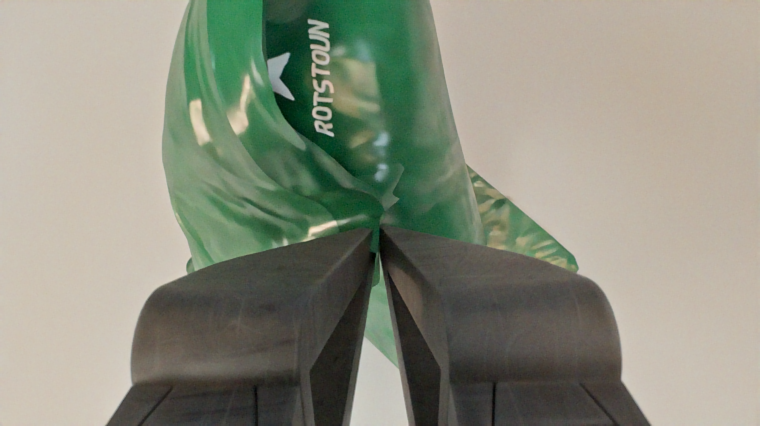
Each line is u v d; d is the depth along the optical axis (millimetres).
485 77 261
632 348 229
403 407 237
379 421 237
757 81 243
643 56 252
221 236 137
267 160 98
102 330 263
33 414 260
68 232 276
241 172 106
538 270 59
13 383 265
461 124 258
